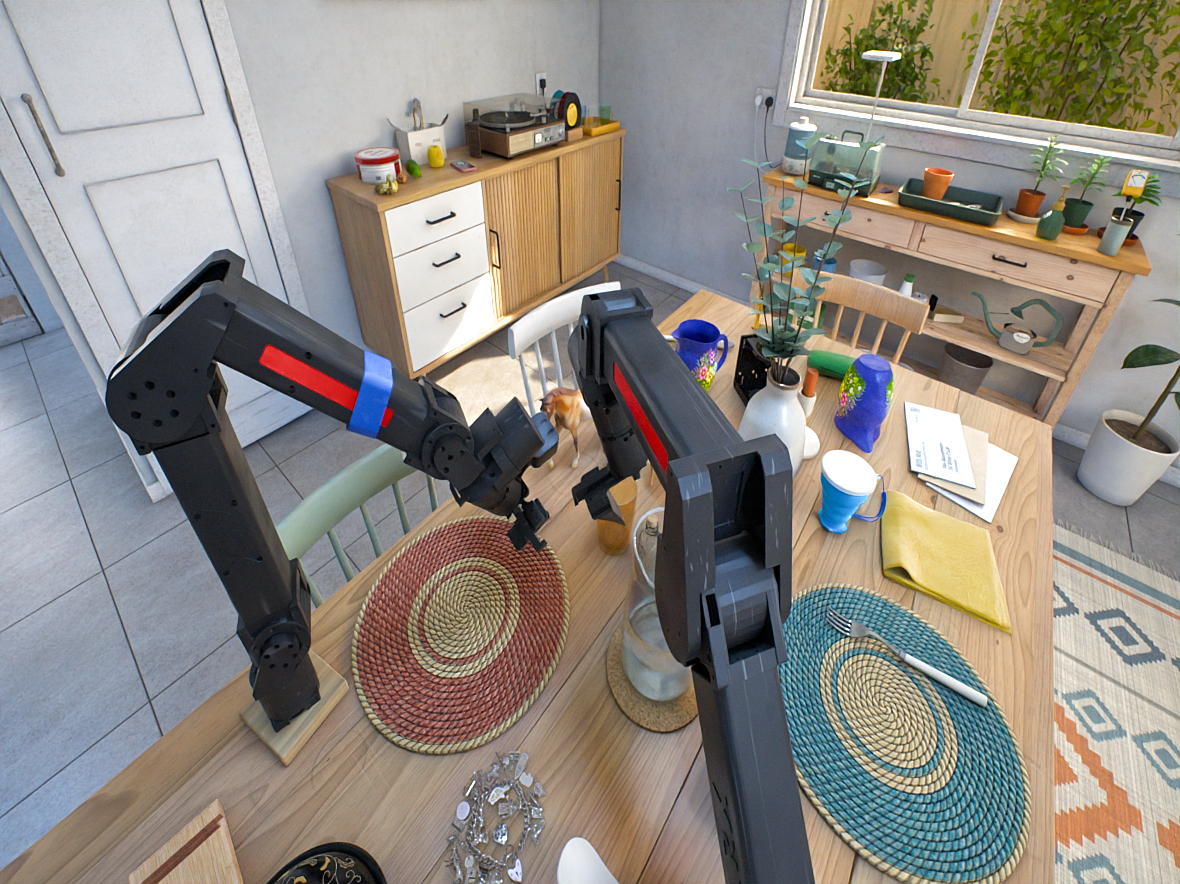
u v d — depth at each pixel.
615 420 0.546
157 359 0.366
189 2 1.609
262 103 1.844
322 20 1.923
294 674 0.567
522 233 2.571
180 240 1.767
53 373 2.533
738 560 0.336
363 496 0.875
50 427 2.229
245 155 1.855
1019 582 0.771
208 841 0.504
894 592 0.754
